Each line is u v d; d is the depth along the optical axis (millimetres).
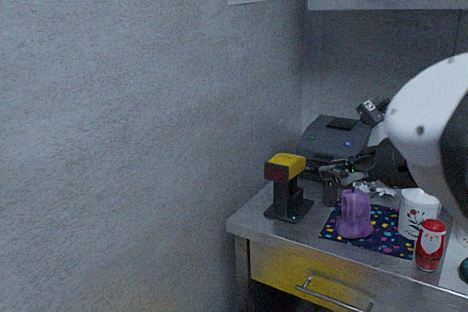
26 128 622
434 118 283
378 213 1081
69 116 683
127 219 850
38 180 656
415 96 319
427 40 1278
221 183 1150
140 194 870
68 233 727
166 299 1026
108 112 752
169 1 834
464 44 1227
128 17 750
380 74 1396
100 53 712
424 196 929
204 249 1139
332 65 1479
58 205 697
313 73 1524
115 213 817
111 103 754
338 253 931
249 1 1091
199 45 946
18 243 647
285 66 1362
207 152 1059
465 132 260
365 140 1196
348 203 954
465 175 276
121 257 856
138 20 772
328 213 1095
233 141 1162
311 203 1128
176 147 944
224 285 1284
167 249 990
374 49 1377
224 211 1195
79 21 665
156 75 842
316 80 1533
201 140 1025
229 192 1199
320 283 998
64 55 653
